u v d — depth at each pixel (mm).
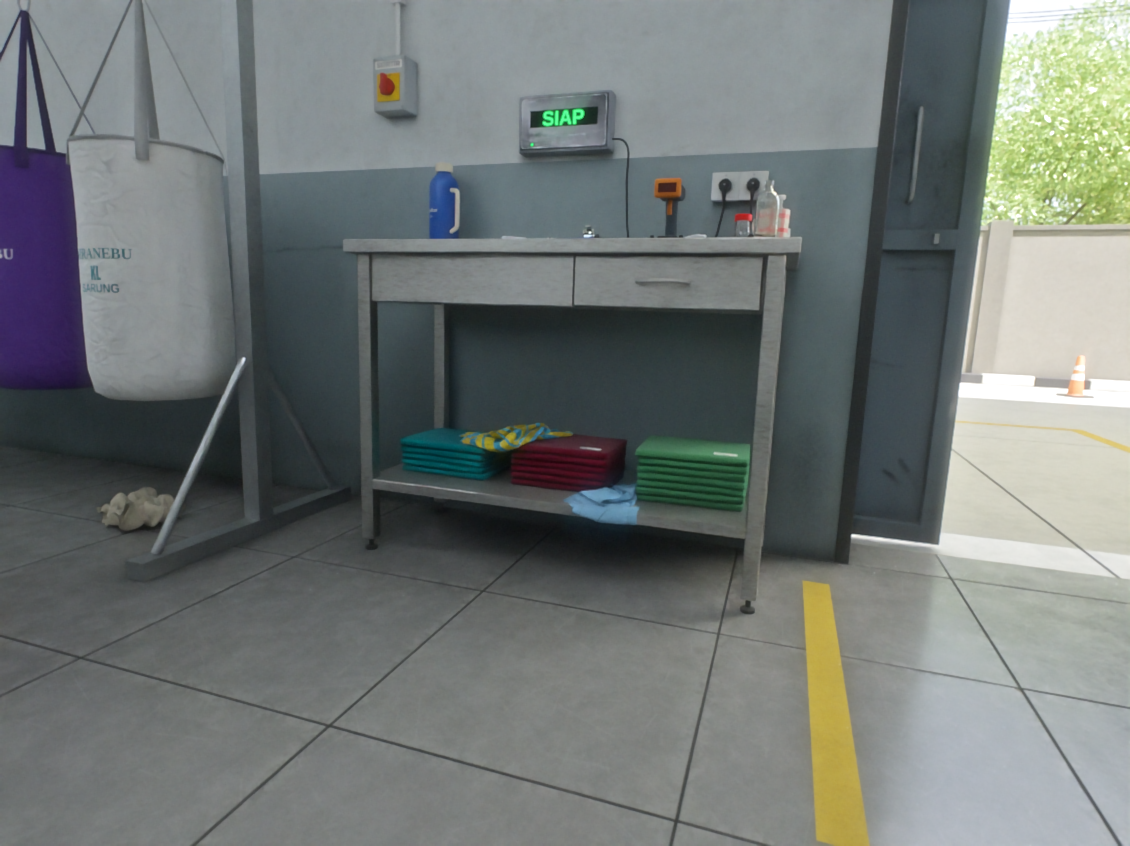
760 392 1514
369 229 2330
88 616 1475
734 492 1690
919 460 2115
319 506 2283
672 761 1059
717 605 1644
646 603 1641
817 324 1900
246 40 1825
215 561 1815
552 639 1443
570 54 2016
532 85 2068
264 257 2493
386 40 2206
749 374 1981
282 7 2315
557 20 2014
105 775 984
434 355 2249
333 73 2287
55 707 1143
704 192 1948
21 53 2028
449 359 2301
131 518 2008
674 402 2067
